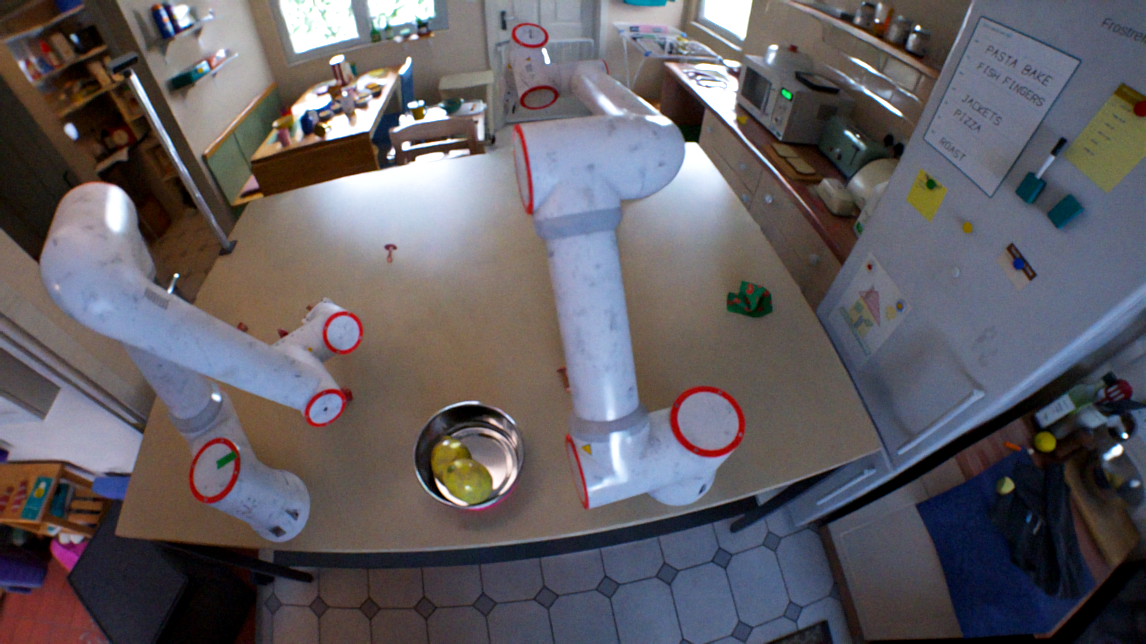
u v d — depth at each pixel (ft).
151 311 1.040
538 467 2.483
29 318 1.654
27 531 3.543
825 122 4.986
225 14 5.888
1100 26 0.930
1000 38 1.457
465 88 9.162
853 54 4.617
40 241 5.303
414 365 2.914
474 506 2.086
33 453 3.174
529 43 2.412
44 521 2.916
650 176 1.617
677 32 9.692
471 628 4.124
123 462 3.696
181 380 1.578
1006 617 1.760
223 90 6.332
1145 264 0.998
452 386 2.818
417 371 2.884
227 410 1.954
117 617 2.482
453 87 9.071
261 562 3.388
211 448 1.715
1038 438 2.289
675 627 4.147
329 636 3.845
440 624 4.124
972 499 2.263
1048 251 1.525
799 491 3.359
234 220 7.170
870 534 3.600
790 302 3.335
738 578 4.485
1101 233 1.195
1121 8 0.818
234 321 3.138
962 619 2.127
